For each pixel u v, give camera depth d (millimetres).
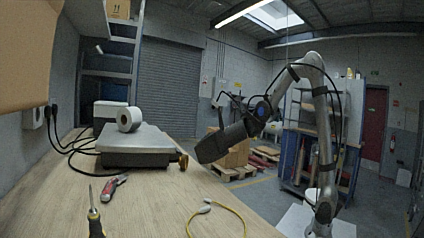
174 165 714
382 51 3052
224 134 648
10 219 151
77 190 372
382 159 3054
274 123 6507
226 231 361
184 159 664
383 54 3030
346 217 1735
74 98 931
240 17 5495
